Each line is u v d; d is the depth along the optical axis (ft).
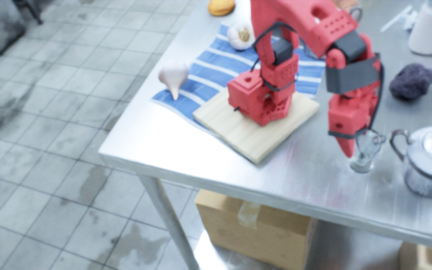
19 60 7.880
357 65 1.436
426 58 2.279
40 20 8.634
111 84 6.890
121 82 6.880
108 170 5.614
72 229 5.065
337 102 1.579
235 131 2.082
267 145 1.986
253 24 1.729
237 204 3.194
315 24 1.450
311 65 2.388
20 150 6.180
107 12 8.554
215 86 2.415
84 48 7.776
